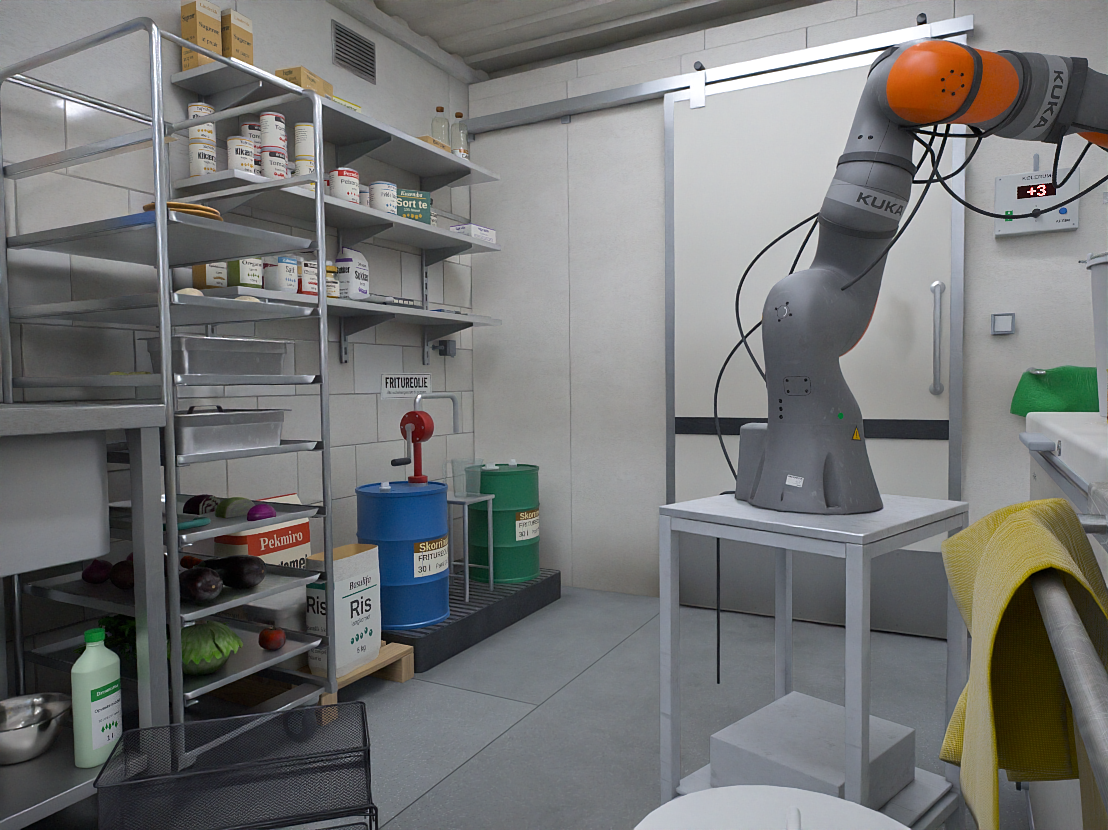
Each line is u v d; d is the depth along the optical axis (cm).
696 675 243.7
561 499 352.3
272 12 263.1
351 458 299.6
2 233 184.7
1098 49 250.8
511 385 362.2
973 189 269.3
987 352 269.6
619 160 331.4
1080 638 28.2
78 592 189.0
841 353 143.9
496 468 316.5
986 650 39.2
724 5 310.0
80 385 174.7
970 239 270.5
